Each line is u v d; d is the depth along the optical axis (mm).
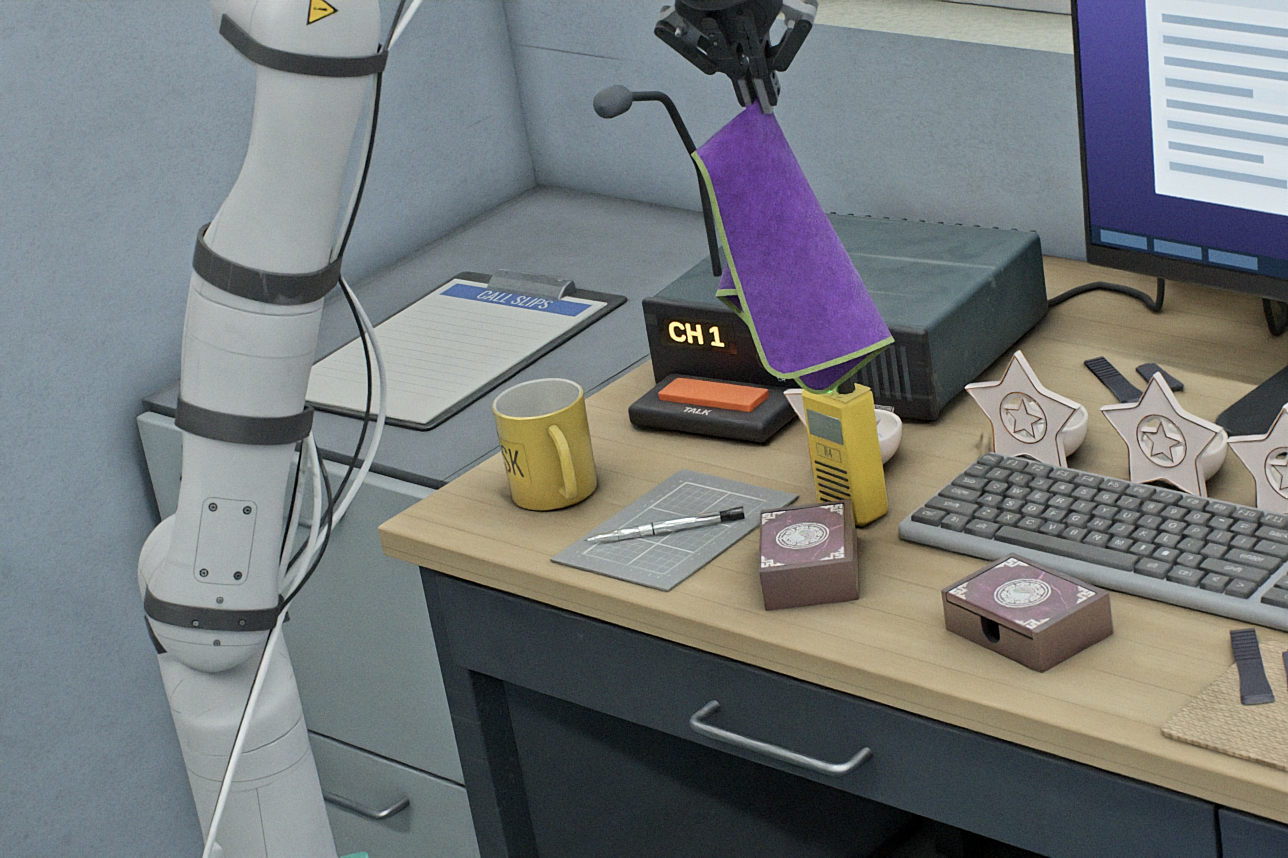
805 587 2545
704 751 3255
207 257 2128
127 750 3302
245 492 2175
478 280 3346
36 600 3179
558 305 3243
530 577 2691
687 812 3252
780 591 2547
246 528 2184
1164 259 2739
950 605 2462
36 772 3217
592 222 3456
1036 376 2871
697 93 3373
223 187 3268
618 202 3498
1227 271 2695
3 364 3099
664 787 3217
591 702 2711
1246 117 2625
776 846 3374
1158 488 2593
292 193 2105
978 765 2410
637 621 2616
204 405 2155
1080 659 2405
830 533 2582
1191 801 2273
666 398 2895
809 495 2729
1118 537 2525
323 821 2326
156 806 3346
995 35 3091
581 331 3188
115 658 3269
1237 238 2674
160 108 3189
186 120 3216
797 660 2498
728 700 2583
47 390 3144
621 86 2749
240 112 3267
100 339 3183
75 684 3235
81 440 3187
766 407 2848
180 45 3194
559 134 3550
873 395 2830
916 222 3004
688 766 3240
